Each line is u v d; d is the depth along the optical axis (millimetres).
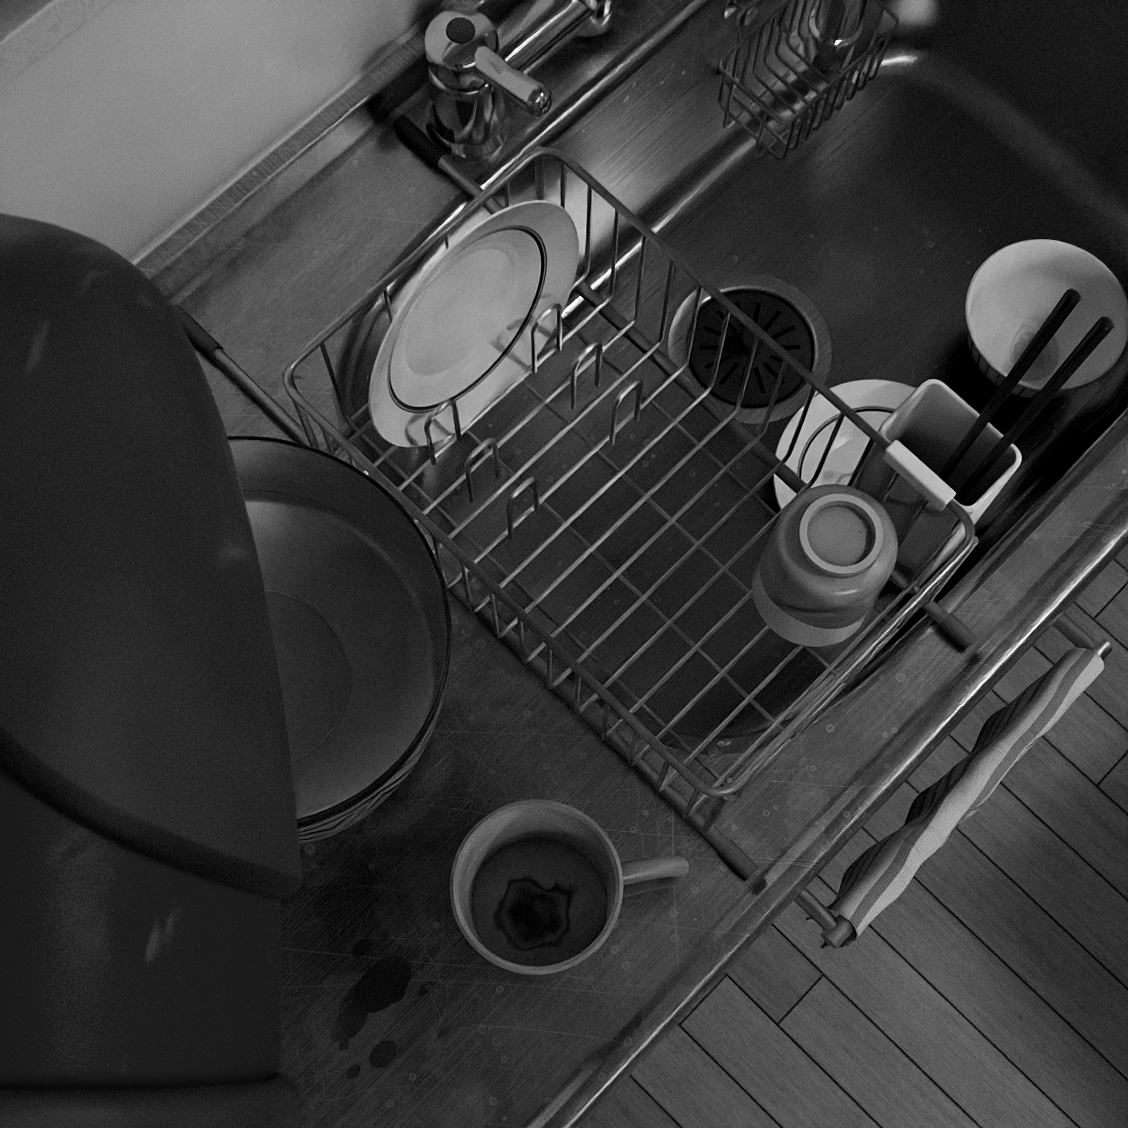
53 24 637
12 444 187
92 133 710
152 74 712
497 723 781
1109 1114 1569
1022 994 1597
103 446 195
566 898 753
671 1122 1549
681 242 1057
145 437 202
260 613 221
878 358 1041
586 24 858
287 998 741
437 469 1005
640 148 974
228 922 197
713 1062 1566
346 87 835
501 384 811
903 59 1093
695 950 755
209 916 194
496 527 999
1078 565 809
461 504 1002
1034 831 1641
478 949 664
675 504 1008
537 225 727
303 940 749
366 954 748
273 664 223
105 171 737
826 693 684
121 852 183
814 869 764
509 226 710
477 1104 733
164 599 194
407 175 859
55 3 629
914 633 804
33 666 179
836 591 714
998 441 730
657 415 1024
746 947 760
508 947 746
